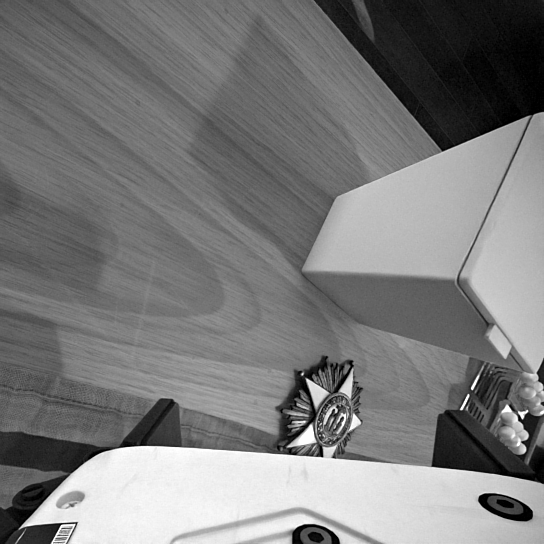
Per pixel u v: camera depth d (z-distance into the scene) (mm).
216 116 186
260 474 71
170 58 170
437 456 122
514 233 149
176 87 174
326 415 253
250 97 193
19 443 174
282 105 203
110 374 189
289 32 195
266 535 55
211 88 182
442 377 337
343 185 235
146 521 61
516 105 1629
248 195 205
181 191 186
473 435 102
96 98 159
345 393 261
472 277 141
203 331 209
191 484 70
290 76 201
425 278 157
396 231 180
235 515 60
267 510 61
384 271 176
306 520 58
